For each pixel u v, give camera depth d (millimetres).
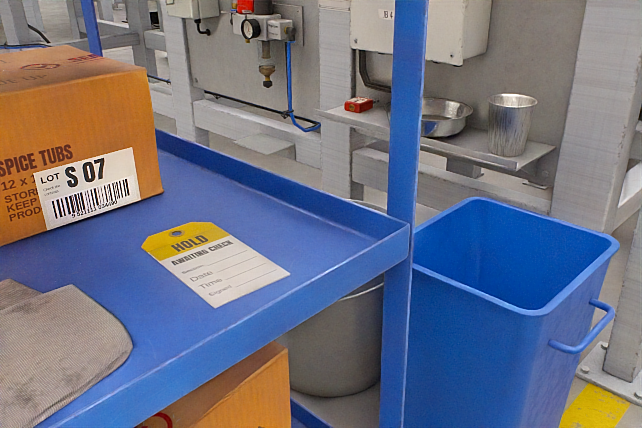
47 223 595
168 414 542
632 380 1054
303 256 551
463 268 989
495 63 1012
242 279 515
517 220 922
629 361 1043
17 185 565
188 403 550
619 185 954
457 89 1078
